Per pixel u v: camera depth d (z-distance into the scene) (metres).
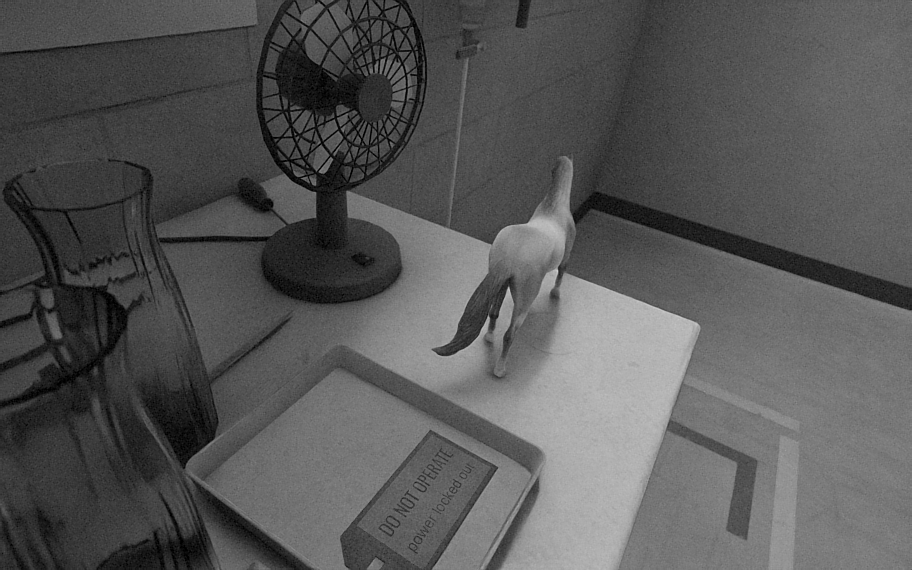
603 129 2.456
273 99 0.746
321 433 0.409
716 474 1.506
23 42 0.477
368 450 0.401
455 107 1.196
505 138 1.508
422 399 0.433
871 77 2.028
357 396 0.443
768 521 1.399
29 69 0.492
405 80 0.488
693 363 1.890
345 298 0.547
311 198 0.736
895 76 1.993
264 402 0.402
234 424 0.383
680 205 2.606
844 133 2.145
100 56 0.538
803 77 2.131
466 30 0.970
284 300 0.546
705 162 2.459
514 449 0.402
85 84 0.536
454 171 1.137
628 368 0.508
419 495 0.372
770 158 2.316
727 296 2.269
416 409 0.438
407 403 0.442
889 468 1.584
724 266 2.477
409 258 0.632
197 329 0.499
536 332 0.540
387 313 0.543
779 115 2.229
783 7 2.066
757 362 1.927
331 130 0.477
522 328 0.543
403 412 0.434
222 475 0.373
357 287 0.547
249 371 0.461
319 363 0.447
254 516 0.350
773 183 2.354
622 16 2.044
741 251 2.550
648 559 1.283
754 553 1.322
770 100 2.221
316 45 0.434
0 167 0.501
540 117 1.687
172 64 0.603
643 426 0.450
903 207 2.157
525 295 0.435
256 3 0.666
